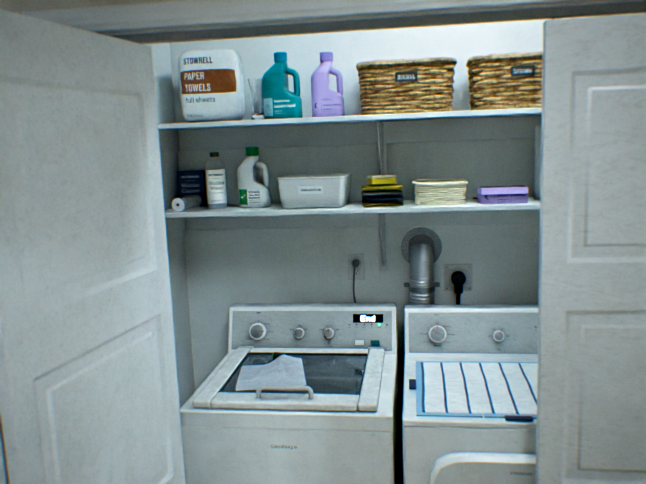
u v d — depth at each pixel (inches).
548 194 60.69
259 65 103.00
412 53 99.47
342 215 104.44
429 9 58.01
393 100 90.51
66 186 52.65
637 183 59.52
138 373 63.21
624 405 63.08
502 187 91.67
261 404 78.65
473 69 90.03
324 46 101.12
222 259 109.24
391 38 99.53
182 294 108.51
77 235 54.05
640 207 59.83
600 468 64.45
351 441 77.47
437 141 100.46
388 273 105.69
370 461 77.56
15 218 47.53
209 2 60.29
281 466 79.29
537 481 65.56
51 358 50.94
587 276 61.44
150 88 64.76
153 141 65.39
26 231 48.61
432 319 97.31
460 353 95.95
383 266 104.78
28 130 48.42
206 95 96.60
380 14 58.97
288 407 78.21
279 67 95.40
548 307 62.43
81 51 54.23
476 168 101.00
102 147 57.30
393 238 104.63
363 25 60.54
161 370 67.77
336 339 99.18
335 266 106.73
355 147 103.05
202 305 111.12
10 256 46.63
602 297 61.57
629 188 59.69
